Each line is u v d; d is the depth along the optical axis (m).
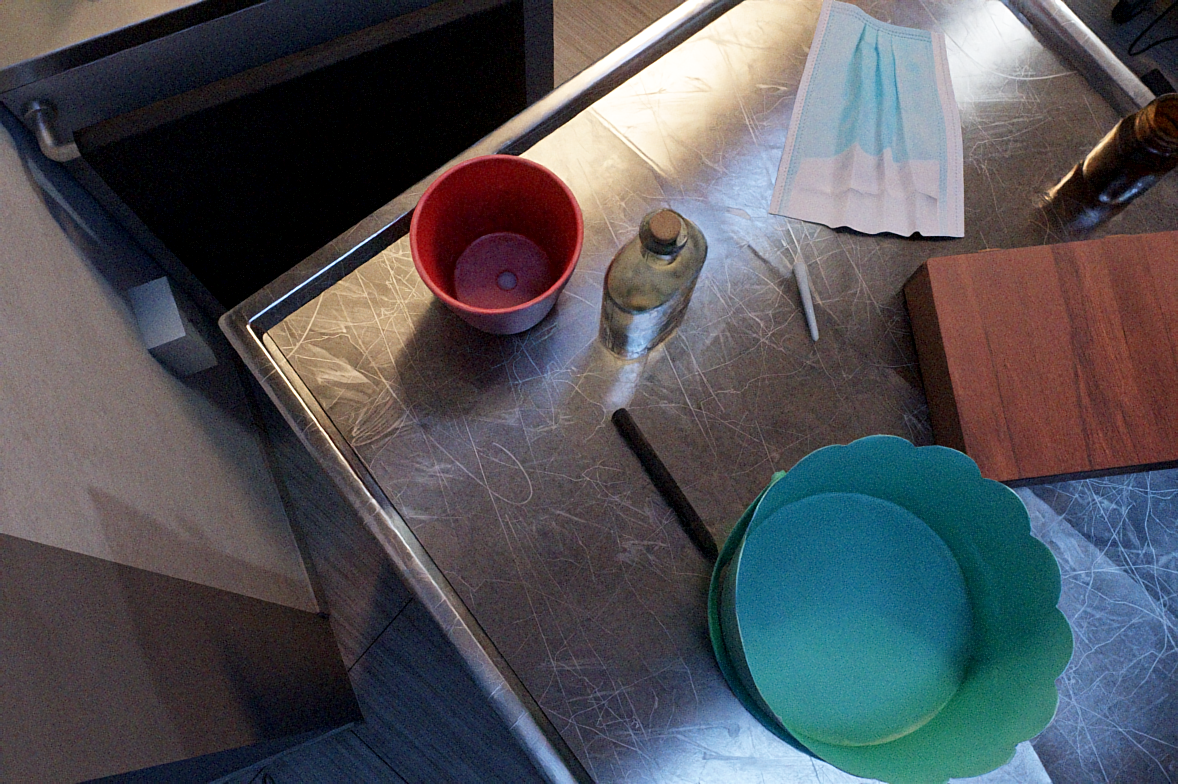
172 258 1.355
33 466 0.754
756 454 0.770
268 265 1.318
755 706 0.719
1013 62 0.851
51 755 0.619
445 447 0.770
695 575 0.750
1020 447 0.718
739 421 0.776
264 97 1.008
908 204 0.812
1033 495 0.764
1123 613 0.746
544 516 0.759
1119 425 0.723
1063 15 0.846
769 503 0.706
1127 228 0.817
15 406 0.764
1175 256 0.753
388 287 0.799
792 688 0.729
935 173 0.814
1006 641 0.693
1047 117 0.839
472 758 1.559
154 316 1.187
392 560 0.737
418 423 0.774
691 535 0.749
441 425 0.774
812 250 0.809
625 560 0.752
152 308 1.190
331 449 0.755
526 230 0.795
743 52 0.849
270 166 1.113
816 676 0.731
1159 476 0.770
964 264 0.749
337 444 0.758
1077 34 0.842
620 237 0.809
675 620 0.742
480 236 0.799
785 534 0.754
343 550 1.630
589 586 0.747
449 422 0.775
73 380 0.905
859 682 0.730
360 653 1.593
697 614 0.743
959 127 0.823
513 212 0.779
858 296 0.800
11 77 0.948
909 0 0.863
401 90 1.082
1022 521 0.645
